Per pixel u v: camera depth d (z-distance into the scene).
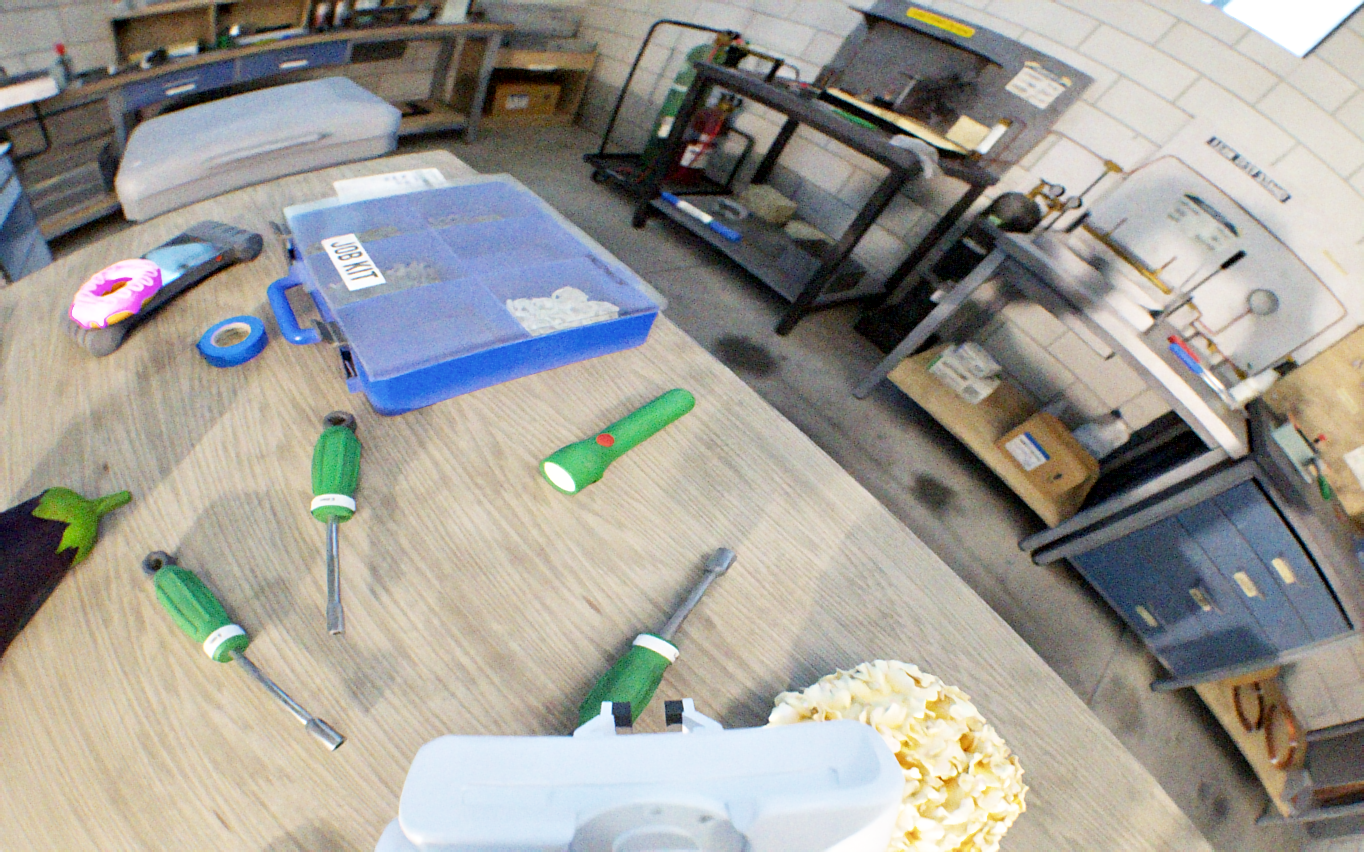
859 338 2.109
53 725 0.142
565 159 2.199
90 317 0.217
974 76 1.284
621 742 0.214
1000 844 0.360
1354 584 0.980
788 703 0.309
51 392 0.223
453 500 0.353
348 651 0.275
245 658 0.231
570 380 0.448
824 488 0.490
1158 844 0.413
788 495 0.469
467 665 0.302
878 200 1.337
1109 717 1.539
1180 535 1.350
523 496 0.376
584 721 0.291
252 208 0.408
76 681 0.169
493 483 0.372
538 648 0.325
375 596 0.299
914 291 1.903
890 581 0.461
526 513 0.370
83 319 0.214
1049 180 1.445
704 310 1.835
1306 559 1.091
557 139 2.327
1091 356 1.792
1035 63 1.117
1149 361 1.131
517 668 0.313
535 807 0.167
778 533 0.444
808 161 1.964
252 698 0.233
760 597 0.406
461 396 0.398
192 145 0.327
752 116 1.939
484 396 0.406
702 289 1.905
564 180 2.063
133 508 0.242
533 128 2.340
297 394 0.340
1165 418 1.730
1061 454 1.588
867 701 0.306
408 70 1.669
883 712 0.290
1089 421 1.955
